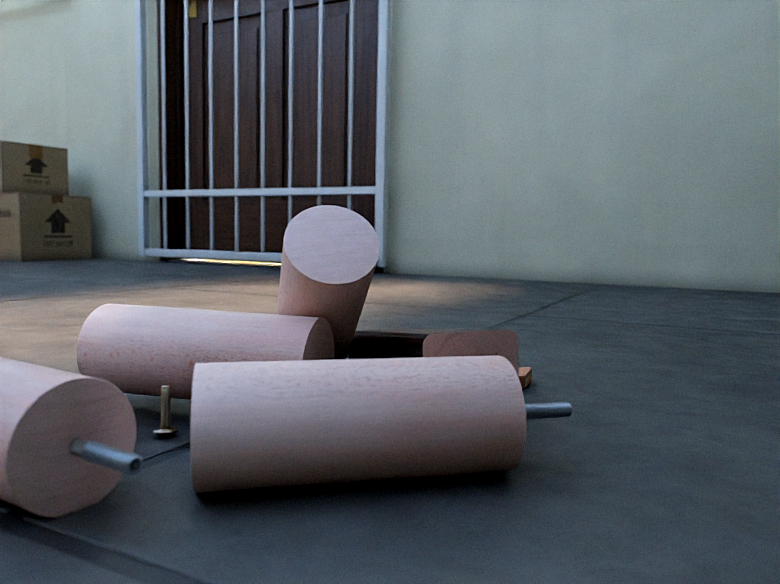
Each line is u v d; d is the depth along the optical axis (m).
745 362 0.626
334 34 2.092
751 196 1.512
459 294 1.289
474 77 1.800
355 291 0.383
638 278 1.640
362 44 2.041
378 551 0.238
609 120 1.644
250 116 2.273
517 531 0.257
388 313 0.956
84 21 2.505
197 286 1.350
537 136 1.731
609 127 1.645
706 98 1.540
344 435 0.277
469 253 1.845
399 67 1.903
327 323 0.399
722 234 1.545
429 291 1.343
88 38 2.502
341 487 0.298
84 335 0.396
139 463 0.248
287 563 0.228
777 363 0.624
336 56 2.095
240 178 2.314
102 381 0.274
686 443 0.373
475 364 0.308
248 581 0.216
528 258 1.767
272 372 0.285
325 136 2.136
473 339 0.372
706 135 1.546
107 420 0.278
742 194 1.520
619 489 0.302
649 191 1.613
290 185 2.046
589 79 1.659
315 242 0.379
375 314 0.941
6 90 2.758
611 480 0.313
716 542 0.251
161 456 0.336
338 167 2.122
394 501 0.283
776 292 1.503
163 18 2.244
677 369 0.585
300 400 0.276
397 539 0.248
